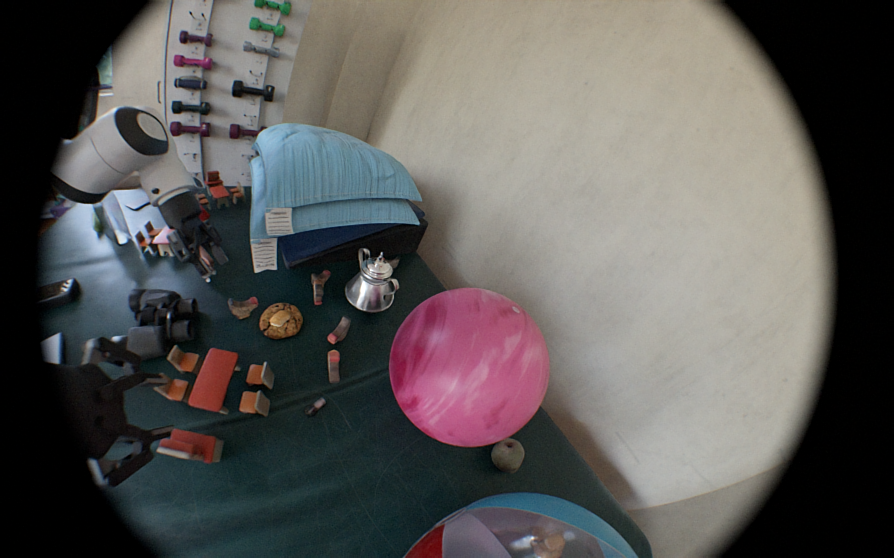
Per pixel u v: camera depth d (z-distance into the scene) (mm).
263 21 402
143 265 274
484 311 286
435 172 1083
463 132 903
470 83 815
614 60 373
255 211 358
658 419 412
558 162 618
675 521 225
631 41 307
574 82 496
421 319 307
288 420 277
